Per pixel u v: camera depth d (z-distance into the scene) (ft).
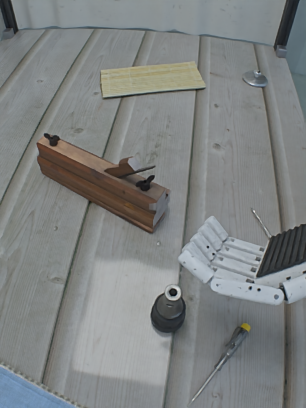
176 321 1.220
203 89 2.330
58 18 2.873
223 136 2.045
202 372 1.260
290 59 6.306
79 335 1.344
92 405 1.173
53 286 1.470
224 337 1.347
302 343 1.317
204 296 1.457
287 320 1.383
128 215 1.647
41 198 1.754
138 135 2.035
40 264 1.532
